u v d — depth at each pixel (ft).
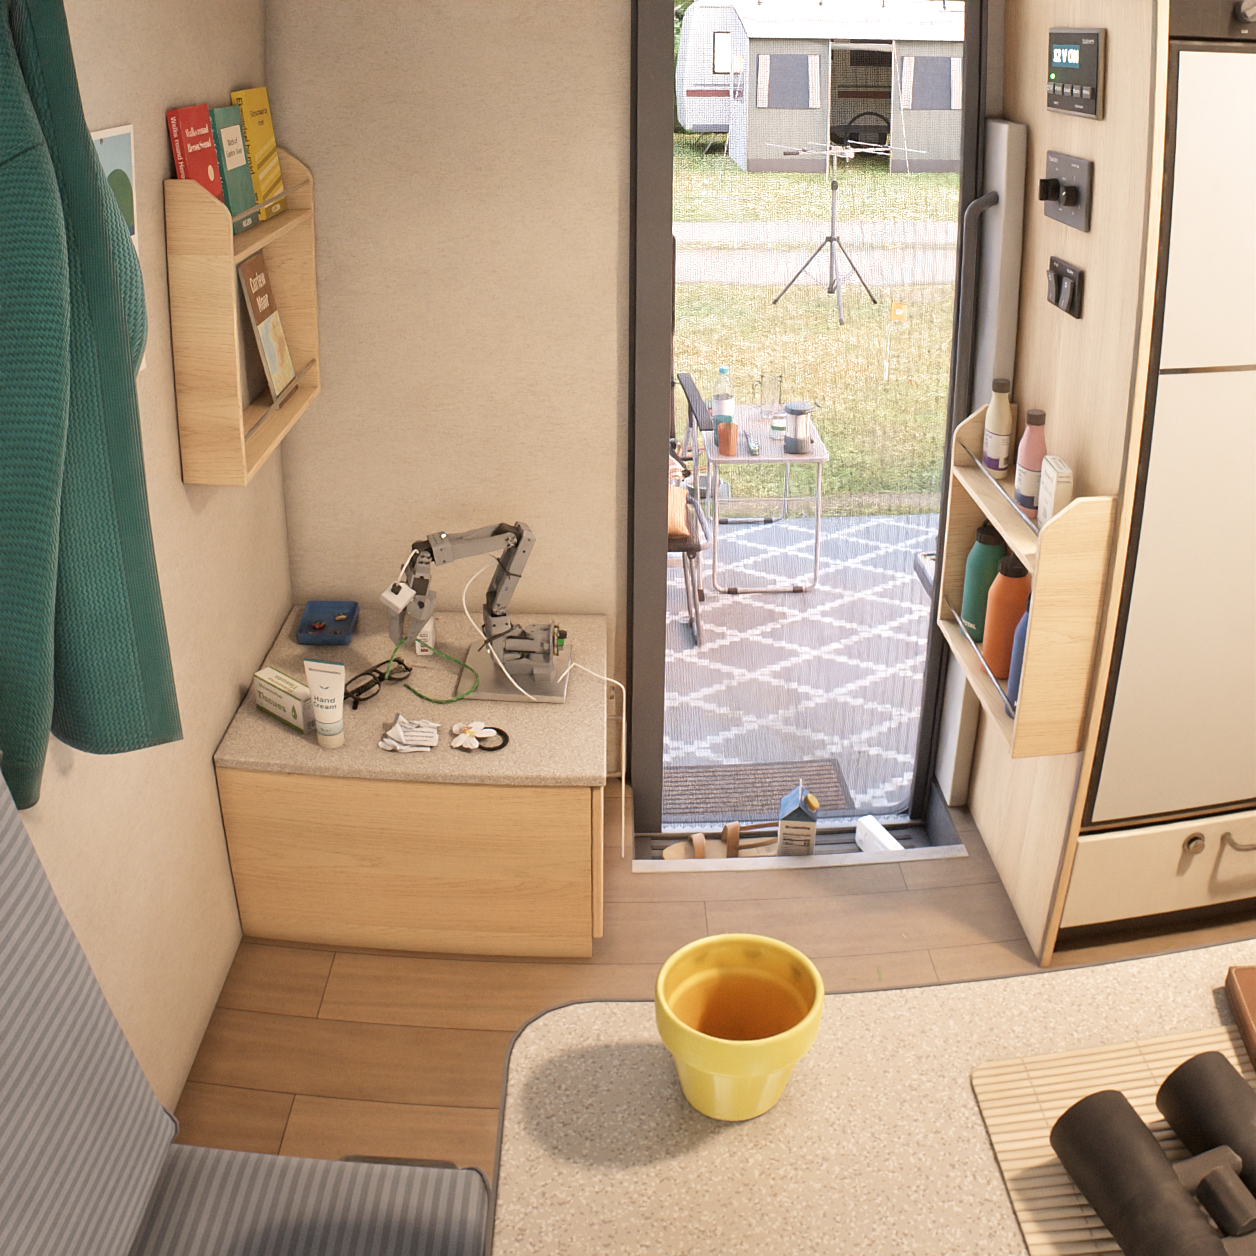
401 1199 2.463
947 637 5.995
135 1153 2.321
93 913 3.612
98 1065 2.317
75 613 3.000
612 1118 1.998
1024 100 6.038
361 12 6.331
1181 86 4.475
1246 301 4.577
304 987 4.896
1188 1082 1.811
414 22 6.339
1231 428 4.641
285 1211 2.400
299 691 5.388
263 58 6.311
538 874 5.171
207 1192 2.437
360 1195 2.467
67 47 2.966
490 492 6.642
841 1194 1.786
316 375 6.352
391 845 5.151
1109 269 4.924
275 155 6.128
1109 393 4.878
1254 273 4.564
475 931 5.215
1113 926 5.145
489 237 6.474
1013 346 6.087
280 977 4.949
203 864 4.812
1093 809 4.865
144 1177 2.323
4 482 2.825
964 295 6.161
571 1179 1.837
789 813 6.132
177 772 4.630
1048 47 5.588
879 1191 1.786
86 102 4.048
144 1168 2.334
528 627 5.988
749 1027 2.178
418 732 5.331
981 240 6.381
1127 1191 1.610
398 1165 2.870
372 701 5.684
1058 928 5.139
